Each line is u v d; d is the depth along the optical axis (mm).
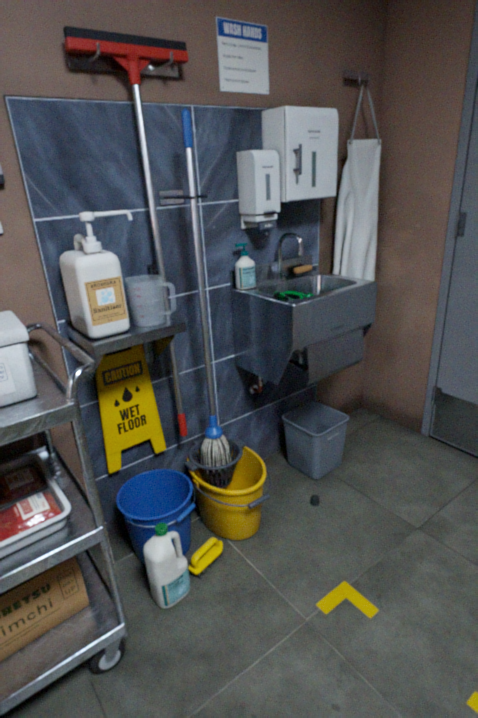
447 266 1907
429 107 1790
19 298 1284
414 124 1858
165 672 1236
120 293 1237
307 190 1639
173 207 1484
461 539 1614
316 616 1366
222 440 1690
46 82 1174
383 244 2139
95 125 1267
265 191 1564
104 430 1533
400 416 2346
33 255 1274
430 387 2141
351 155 1828
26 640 1170
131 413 1580
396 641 1280
